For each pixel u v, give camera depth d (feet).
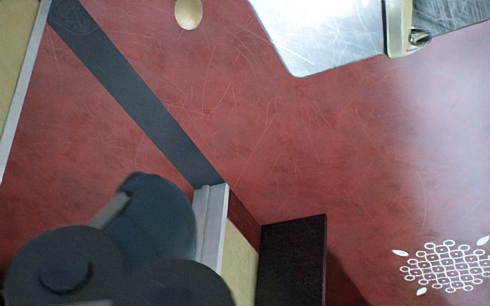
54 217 9.044
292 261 7.927
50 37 6.120
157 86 6.478
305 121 6.600
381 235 8.212
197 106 6.645
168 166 7.613
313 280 7.656
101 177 8.018
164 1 5.563
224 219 7.560
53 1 5.742
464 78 5.807
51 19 5.926
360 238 8.345
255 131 6.847
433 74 5.820
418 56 5.670
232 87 6.335
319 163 7.150
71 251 0.306
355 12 1.318
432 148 6.668
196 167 7.549
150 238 0.331
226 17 5.613
